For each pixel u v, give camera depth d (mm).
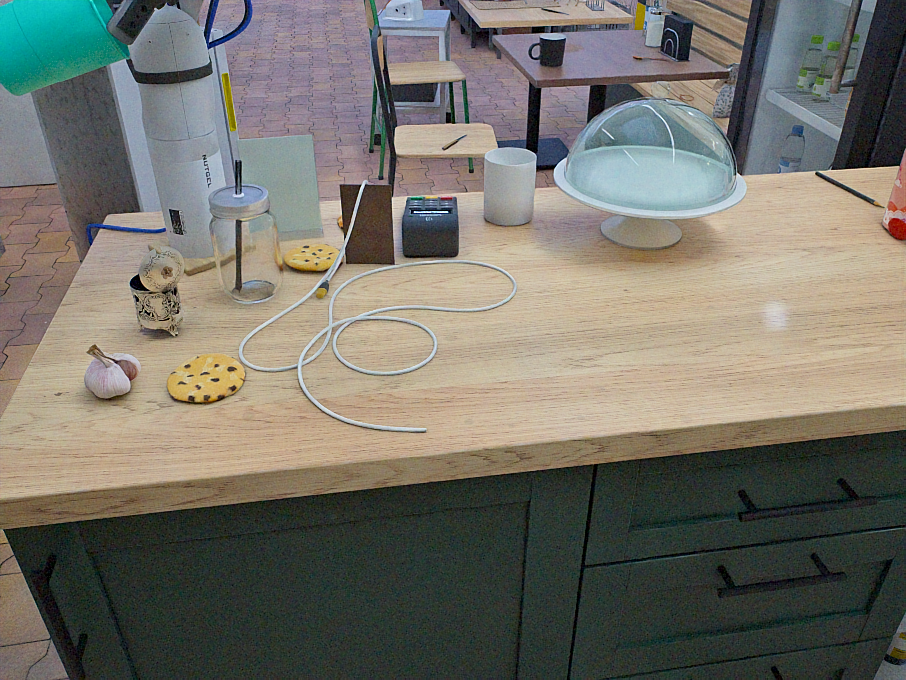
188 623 916
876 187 1370
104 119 2494
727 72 2664
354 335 966
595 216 1265
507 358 924
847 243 1184
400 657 1013
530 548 928
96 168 2646
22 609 1706
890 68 1773
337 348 942
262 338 960
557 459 815
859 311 1016
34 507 741
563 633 1027
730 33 3539
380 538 891
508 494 875
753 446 896
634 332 973
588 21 3415
